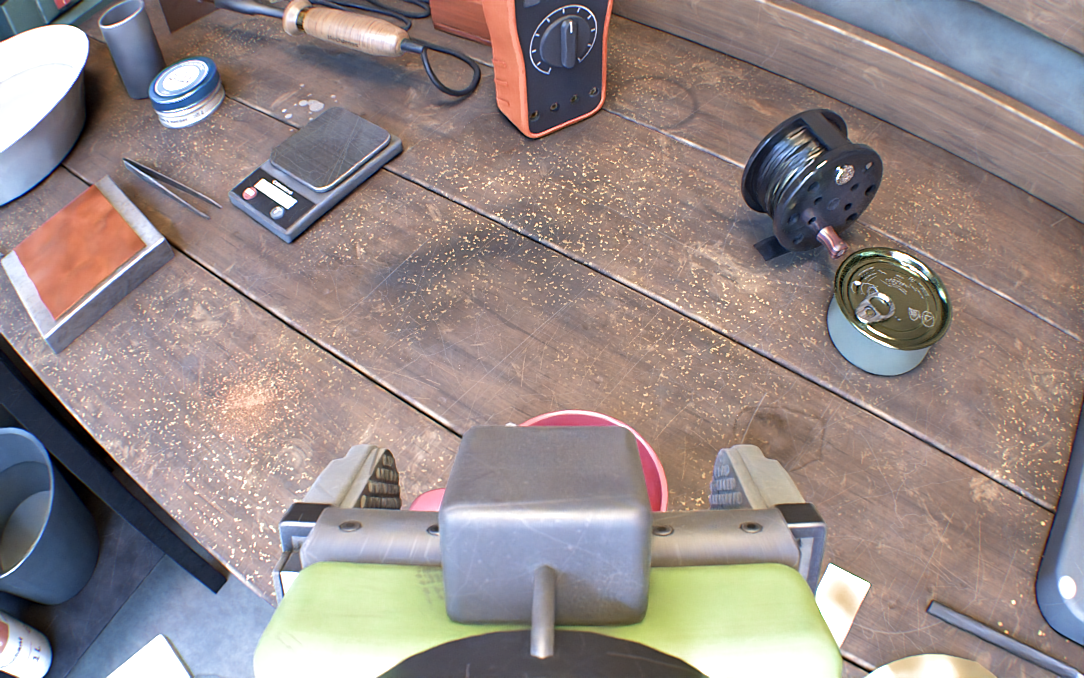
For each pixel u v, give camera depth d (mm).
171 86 623
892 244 539
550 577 112
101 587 1048
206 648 1195
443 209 565
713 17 646
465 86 647
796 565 140
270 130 627
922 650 376
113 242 527
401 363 490
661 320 504
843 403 466
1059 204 556
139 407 474
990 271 525
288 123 633
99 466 890
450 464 450
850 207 492
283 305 519
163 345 502
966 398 464
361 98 644
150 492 439
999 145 559
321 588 127
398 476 222
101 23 606
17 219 585
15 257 528
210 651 1193
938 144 598
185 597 1247
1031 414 455
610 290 519
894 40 579
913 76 568
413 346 497
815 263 529
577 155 593
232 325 510
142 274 530
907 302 464
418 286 525
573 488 119
